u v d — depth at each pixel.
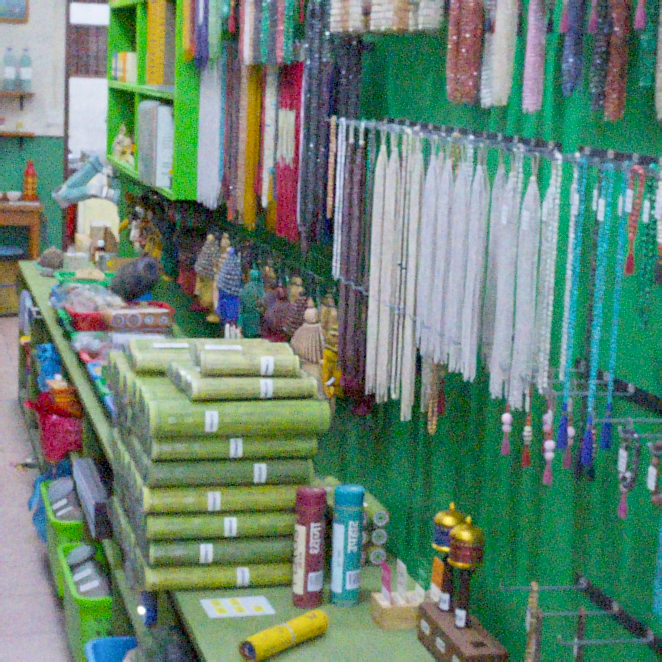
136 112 5.788
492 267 2.529
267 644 2.650
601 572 2.272
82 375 4.960
